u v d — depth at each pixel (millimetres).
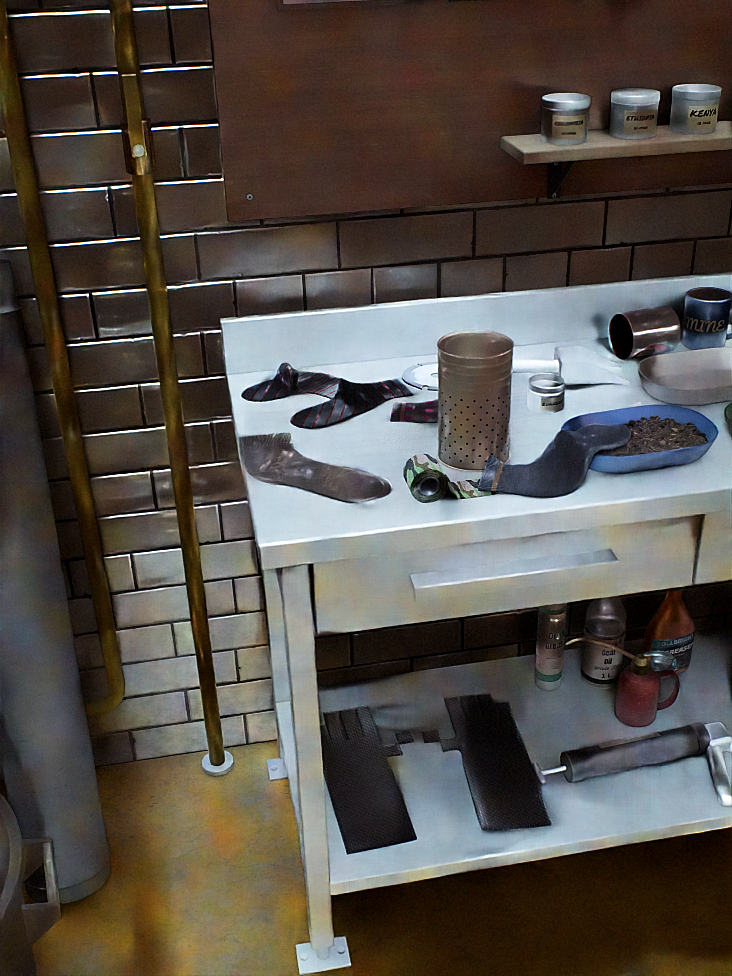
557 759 2055
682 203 1984
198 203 1823
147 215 1752
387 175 1840
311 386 1863
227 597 2210
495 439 1566
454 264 1959
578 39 1792
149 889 2066
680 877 2054
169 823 2210
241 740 2397
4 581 1805
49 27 1656
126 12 1608
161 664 2259
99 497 2050
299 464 1610
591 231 1977
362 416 1759
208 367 1966
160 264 1799
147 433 2005
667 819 1917
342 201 1847
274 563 1443
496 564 1561
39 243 1743
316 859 1779
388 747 2086
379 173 1836
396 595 1558
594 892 2030
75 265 1835
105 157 1761
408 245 1926
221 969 1909
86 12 1656
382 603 1560
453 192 1876
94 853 2016
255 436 1697
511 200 1921
